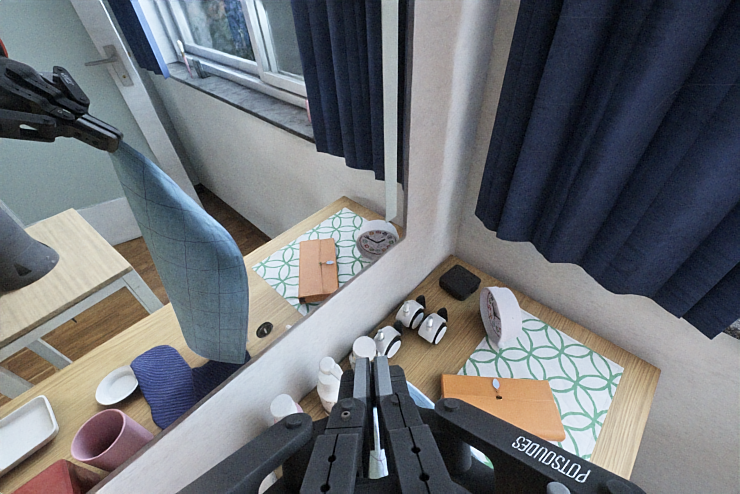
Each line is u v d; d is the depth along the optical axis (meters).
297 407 0.479
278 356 0.492
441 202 0.682
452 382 0.586
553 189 0.508
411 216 0.610
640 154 0.413
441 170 0.618
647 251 0.436
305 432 0.106
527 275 0.758
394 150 0.423
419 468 0.080
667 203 0.396
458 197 0.739
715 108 0.333
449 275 0.770
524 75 0.439
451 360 0.642
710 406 0.618
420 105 0.477
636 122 0.385
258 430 0.544
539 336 0.672
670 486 0.793
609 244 0.483
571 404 0.574
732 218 0.381
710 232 0.406
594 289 0.658
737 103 0.316
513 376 0.614
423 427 0.094
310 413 0.579
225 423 0.468
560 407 0.571
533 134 0.462
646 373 0.610
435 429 0.108
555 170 0.500
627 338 0.665
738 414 0.590
